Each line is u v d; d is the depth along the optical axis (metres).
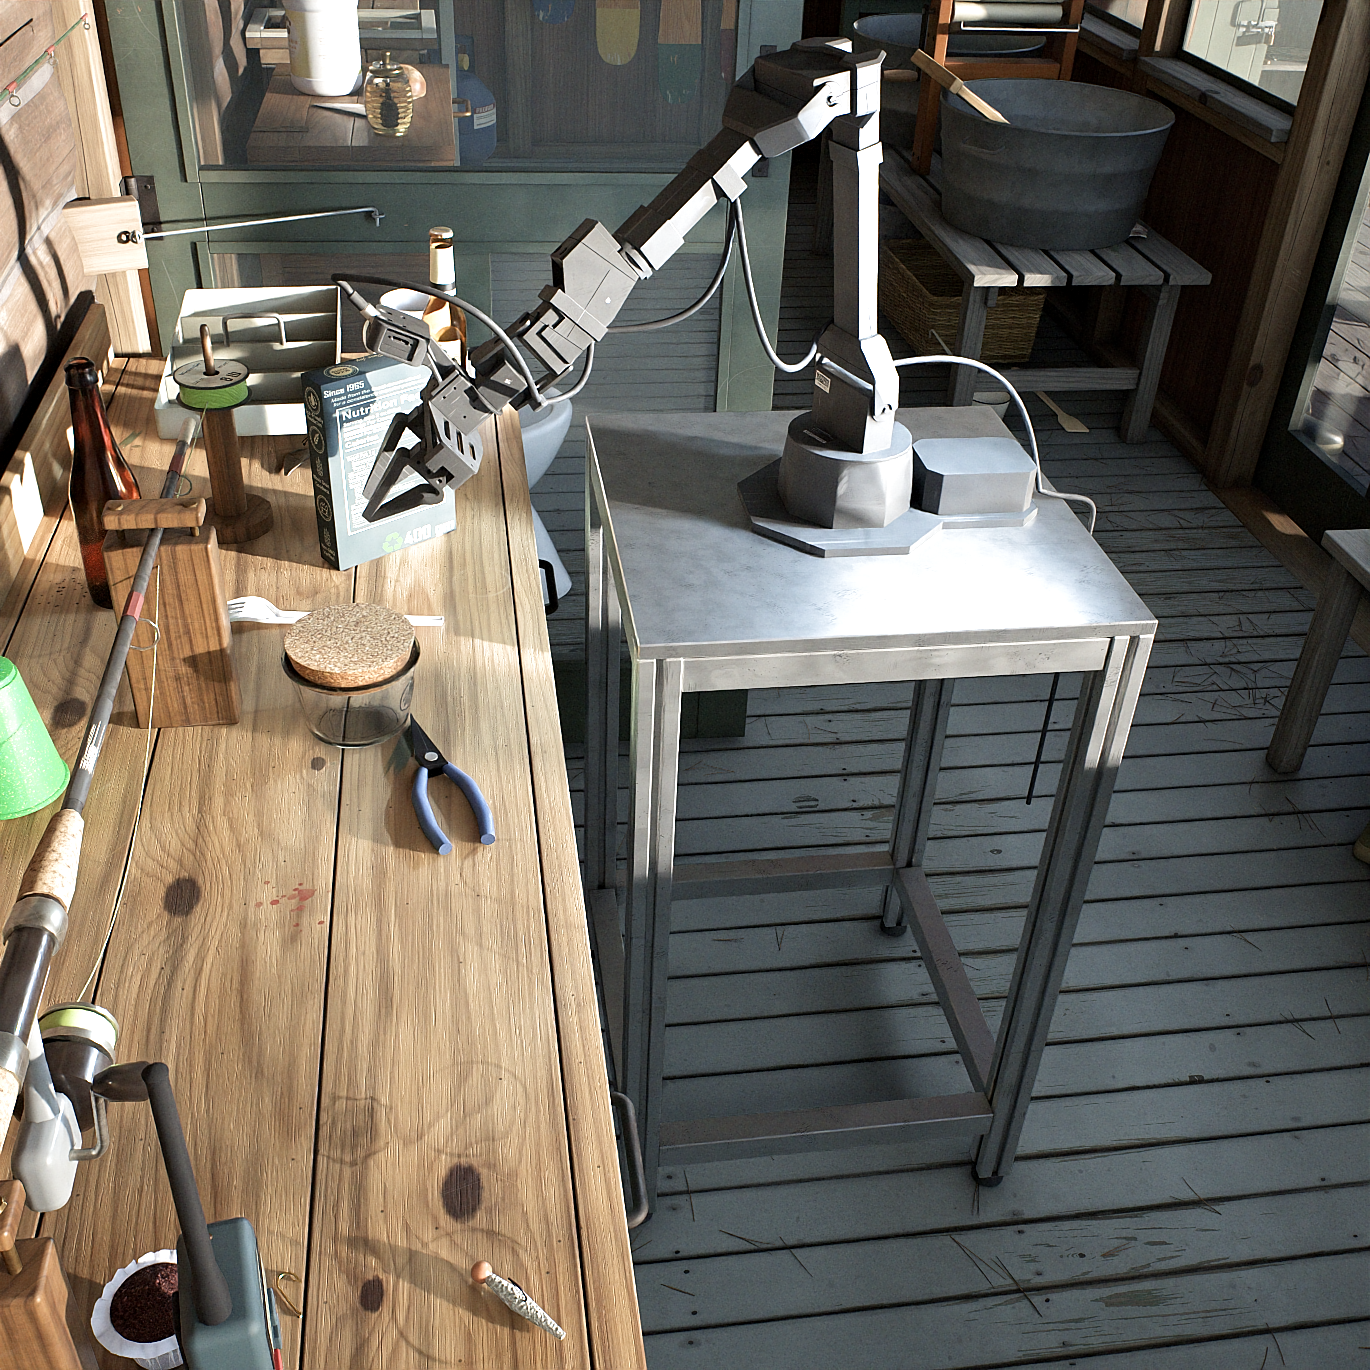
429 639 1.304
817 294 4.427
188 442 1.214
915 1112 1.714
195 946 0.981
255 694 1.224
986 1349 1.621
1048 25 4.235
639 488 1.506
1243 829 2.394
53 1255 0.616
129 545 1.086
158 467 1.560
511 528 1.479
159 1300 0.720
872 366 1.359
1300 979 2.114
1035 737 2.584
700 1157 1.679
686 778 2.447
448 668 1.267
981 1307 1.664
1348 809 2.454
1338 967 2.144
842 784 2.452
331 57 3.043
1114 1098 1.922
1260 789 2.485
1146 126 3.532
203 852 1.059
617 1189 0.837
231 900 1.019
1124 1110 1.905
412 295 1.754
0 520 1.323
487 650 1.293
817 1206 1.766
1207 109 3.377
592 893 2.002
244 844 1.068
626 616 1.359
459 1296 0.777
